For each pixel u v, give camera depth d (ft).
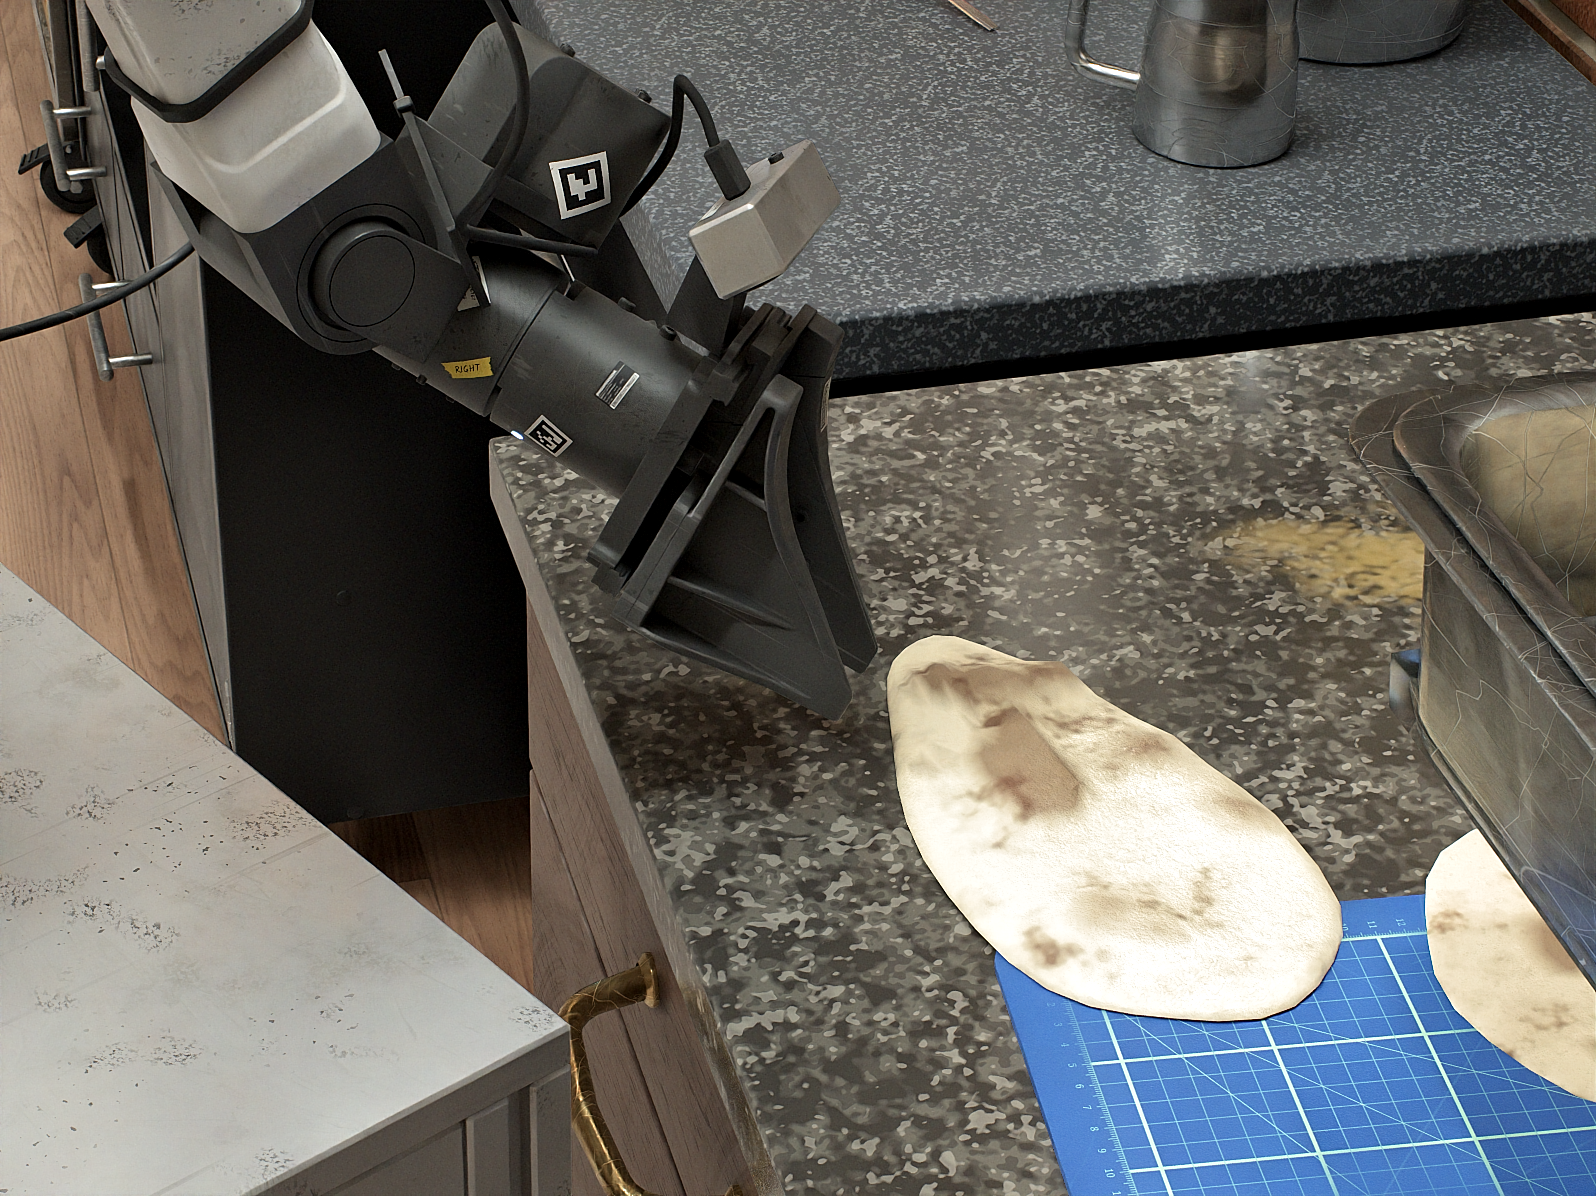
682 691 4.162
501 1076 3.435
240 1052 3.425
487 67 3.774
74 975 3.517
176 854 3.689
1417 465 2.947
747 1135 3.581
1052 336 5.150
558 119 3.774
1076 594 4.366
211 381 7.321
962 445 4.667
